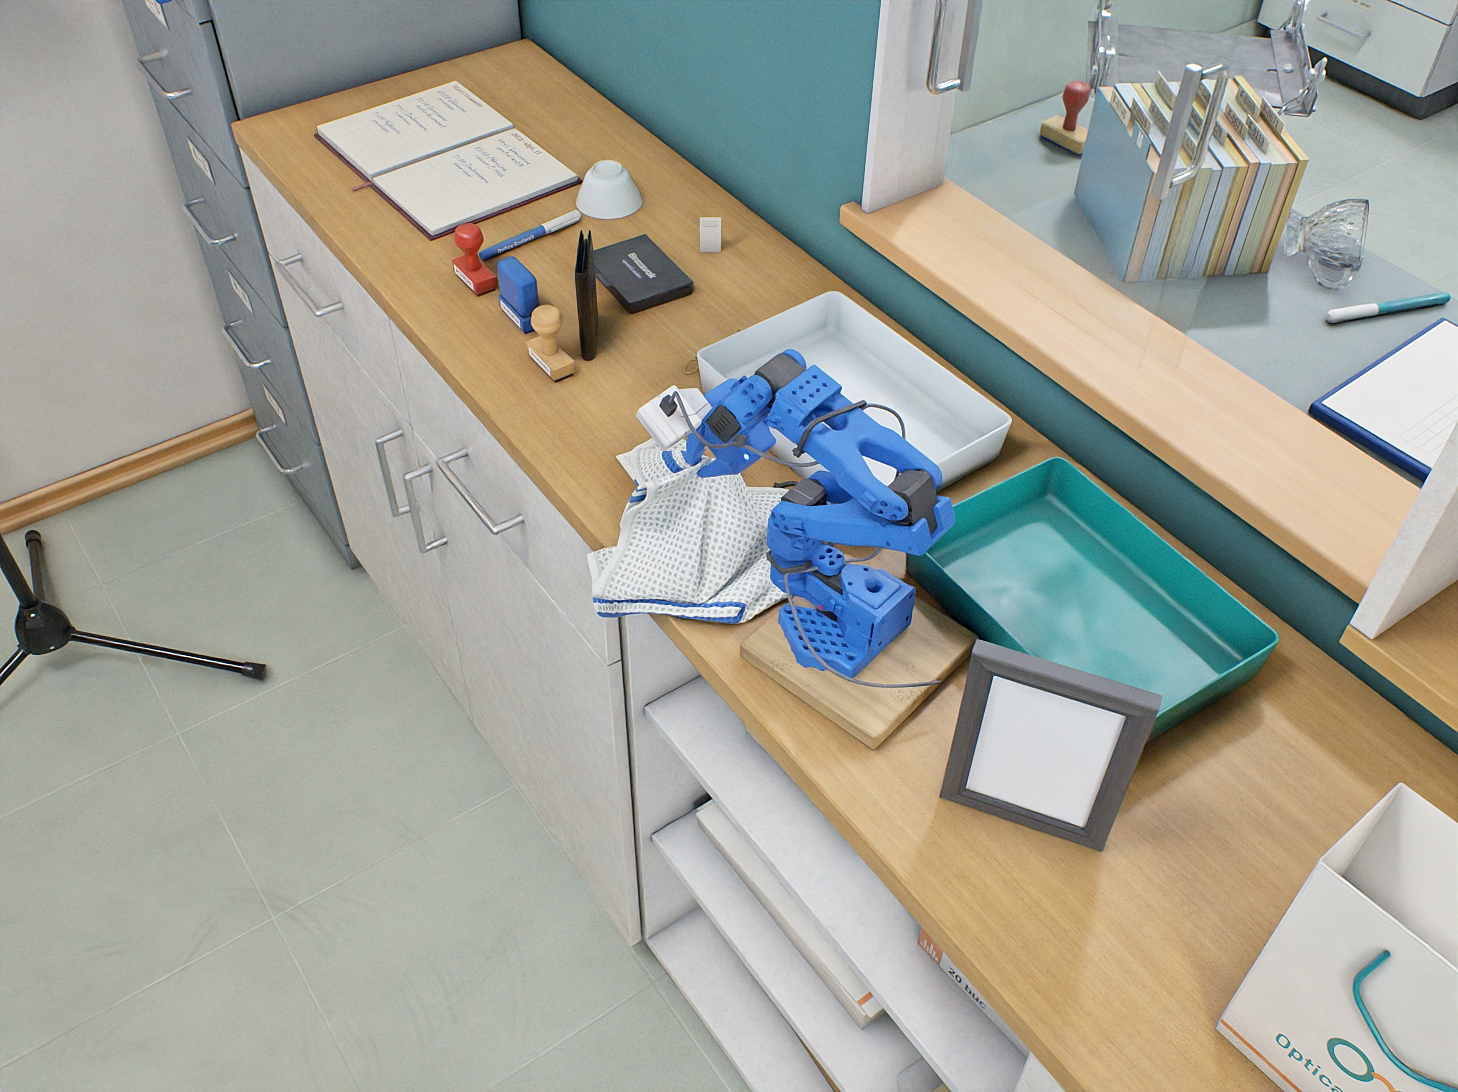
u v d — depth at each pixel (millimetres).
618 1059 1811
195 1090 1775
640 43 1693
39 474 2464
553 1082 1789
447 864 2014
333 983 1881
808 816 1360
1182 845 1021
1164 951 960
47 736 2166
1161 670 1135
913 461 995
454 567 1761
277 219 1772
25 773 2116
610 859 1718
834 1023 1478
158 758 2139
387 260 1545
